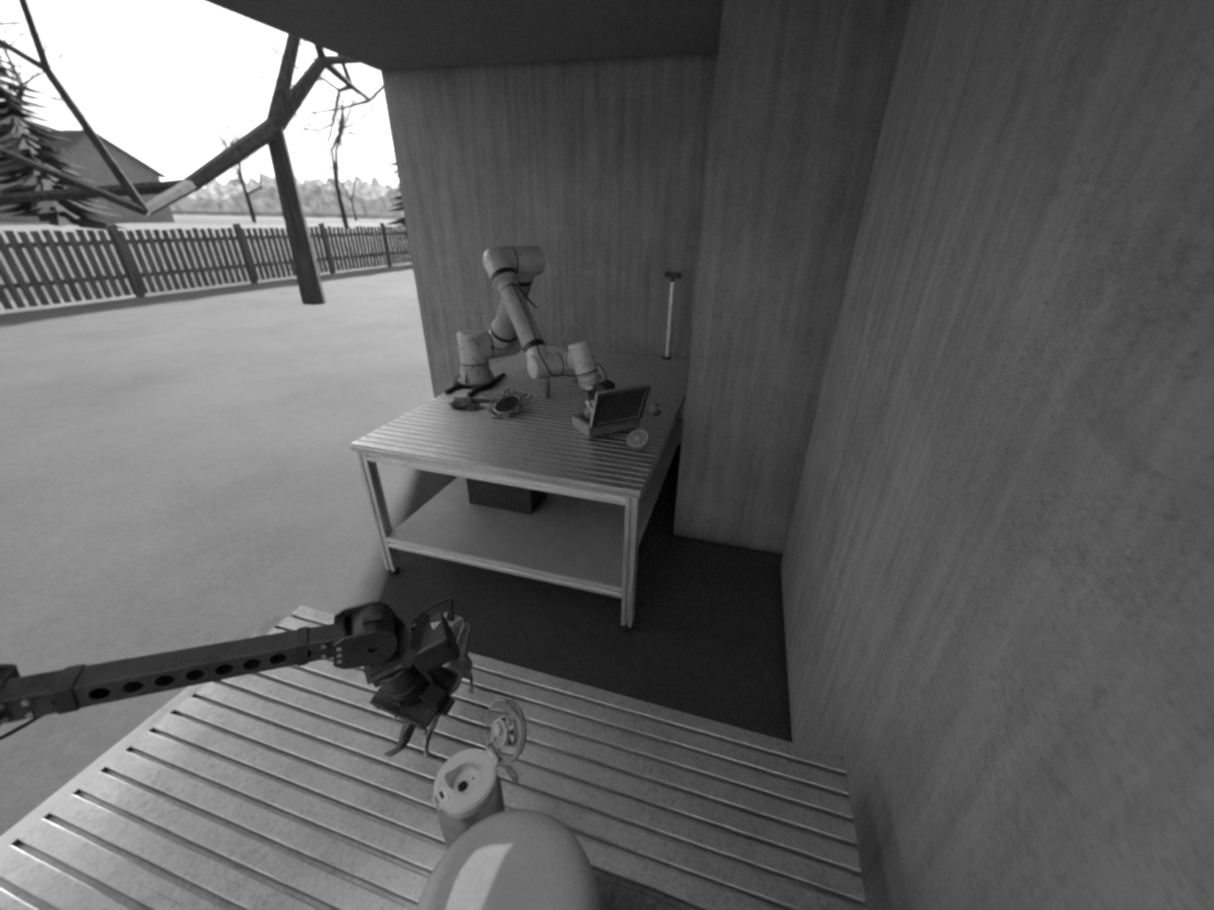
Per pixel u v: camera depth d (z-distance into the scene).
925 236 1.051
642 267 3.281
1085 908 0.420
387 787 0.820
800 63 1.680
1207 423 0.374
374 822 0.772
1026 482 0.584
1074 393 0.524
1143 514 0.418
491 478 1.903
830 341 2.052
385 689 0.714
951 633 0.708
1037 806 0.493
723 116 1.805
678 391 2.746
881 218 1.447
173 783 0.817
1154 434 0.419
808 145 1.776
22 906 0.669
